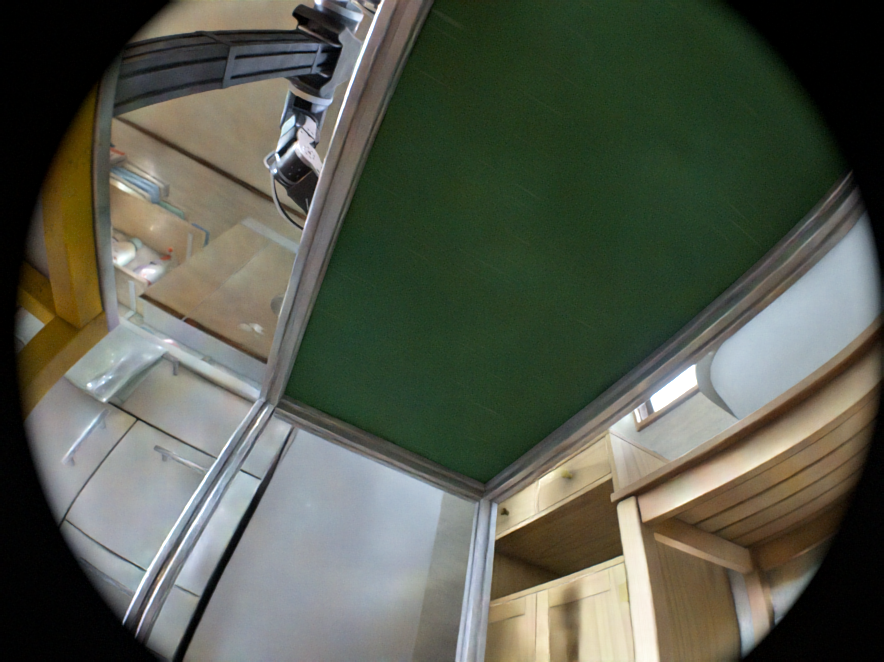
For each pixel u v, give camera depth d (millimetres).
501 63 368
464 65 374
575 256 488
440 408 719
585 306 532
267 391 714
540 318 556
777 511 666
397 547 918
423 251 518
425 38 363
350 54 768
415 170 452
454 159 437
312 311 618
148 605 436
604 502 962
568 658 717
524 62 364
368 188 475
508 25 345
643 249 467
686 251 458
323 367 699
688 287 487
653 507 640
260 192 2291
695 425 1173
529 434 726
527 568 1264
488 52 363
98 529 580
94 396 667
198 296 1397
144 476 686
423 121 416
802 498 631
